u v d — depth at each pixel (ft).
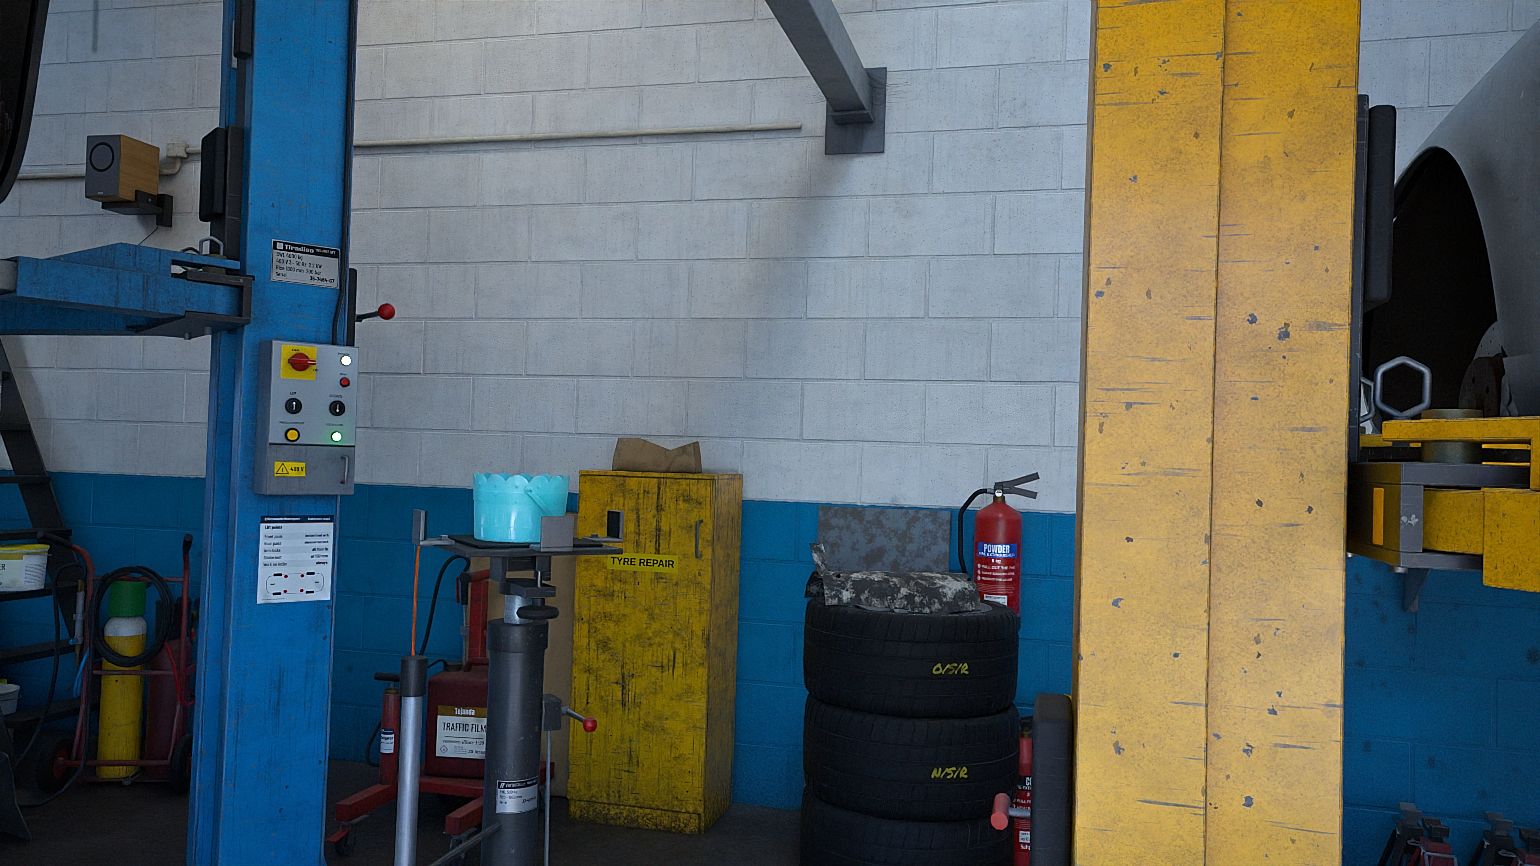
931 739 10.192
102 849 11.603
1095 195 3.803
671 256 14.067
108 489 16.111
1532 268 5.187
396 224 15.066
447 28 14.952
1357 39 3.665
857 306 13.448
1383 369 3.780
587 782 12.817
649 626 12.681
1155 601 3.719
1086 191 4.491
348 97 9.212
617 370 14.207
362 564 15.049
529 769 6.984
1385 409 3.776
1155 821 3.701
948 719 10.311
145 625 14.098
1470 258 7.650
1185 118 3.738
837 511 13.419
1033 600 12.838
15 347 16.592
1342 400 3.643
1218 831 3.701
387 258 15.088
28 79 7.102
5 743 13.819
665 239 14.094
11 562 14.623
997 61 13.112
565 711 7.243
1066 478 12.783
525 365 14.543
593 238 14.340
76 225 16.376
